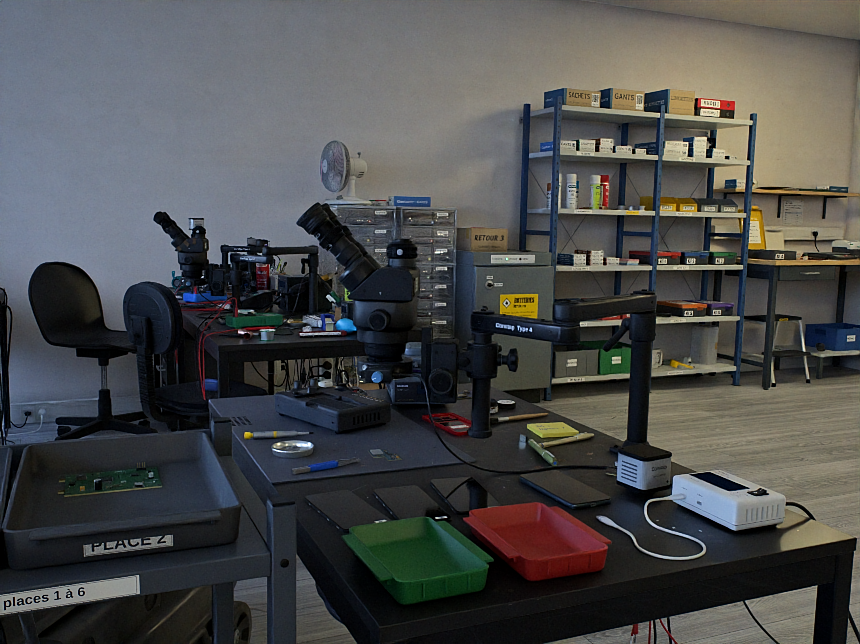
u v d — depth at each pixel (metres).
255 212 4.931
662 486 1.257
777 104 6.407
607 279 5.981
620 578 0.964
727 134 6.251
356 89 5.083
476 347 1.368
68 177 4.511
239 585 2.607
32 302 3.912
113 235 4.636
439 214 4.959
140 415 4.381
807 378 6.116
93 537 0.686
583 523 1.056
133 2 4.533
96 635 1.633
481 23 5.355
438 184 5.372
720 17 6.034
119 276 4.674
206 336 2.815
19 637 1.493
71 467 0.921
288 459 1.398
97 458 0.931
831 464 4.050
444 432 1.605
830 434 4.631
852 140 6.763
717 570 1.012
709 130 6.180
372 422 1.609
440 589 0.896
